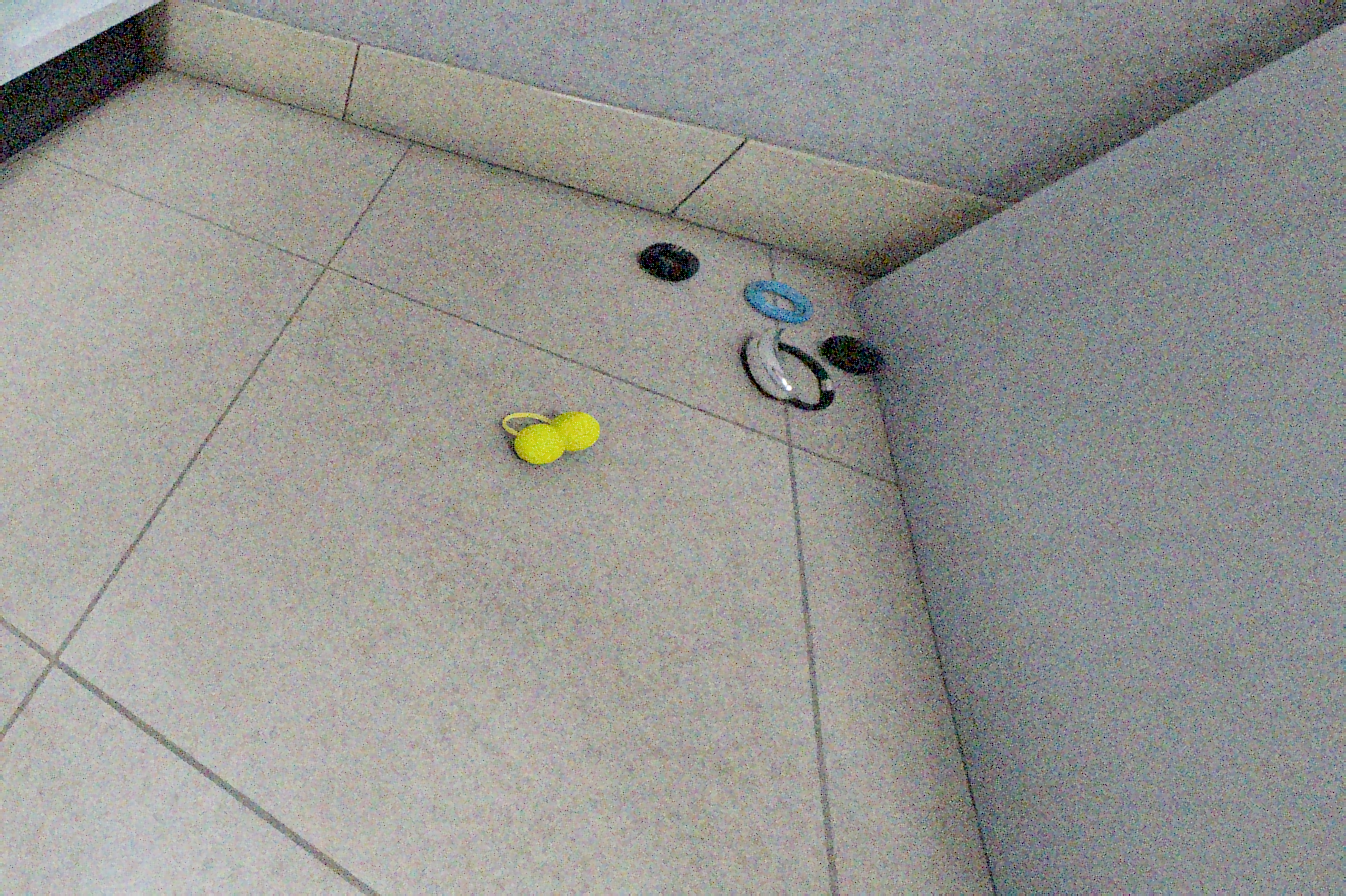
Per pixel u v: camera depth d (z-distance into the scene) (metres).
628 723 0.217
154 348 0.334
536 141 0.439
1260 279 0.200
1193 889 0.155
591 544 0.263
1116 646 0.190
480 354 0.338
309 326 0.349
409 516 0.270
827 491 0.284
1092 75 0.276
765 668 0.231
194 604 0.241
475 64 0.422
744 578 0.255
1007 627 0.219
